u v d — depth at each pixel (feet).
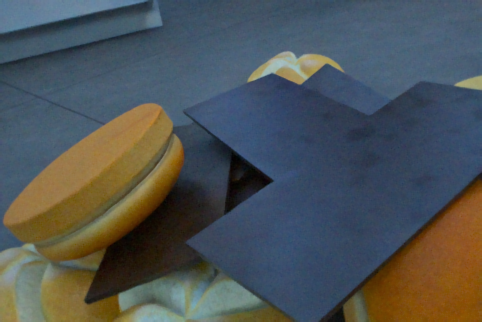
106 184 0.764
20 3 2.937
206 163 0.983
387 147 0.775
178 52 2.749
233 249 0.652
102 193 0.764
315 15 2.985
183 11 3.854
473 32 2.187
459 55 1.960
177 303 0.757
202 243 0.679
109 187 0.767
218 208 0.808
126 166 0.778
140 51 2.920
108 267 0.823
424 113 0.839
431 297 0.595
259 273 0.602
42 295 0.859
